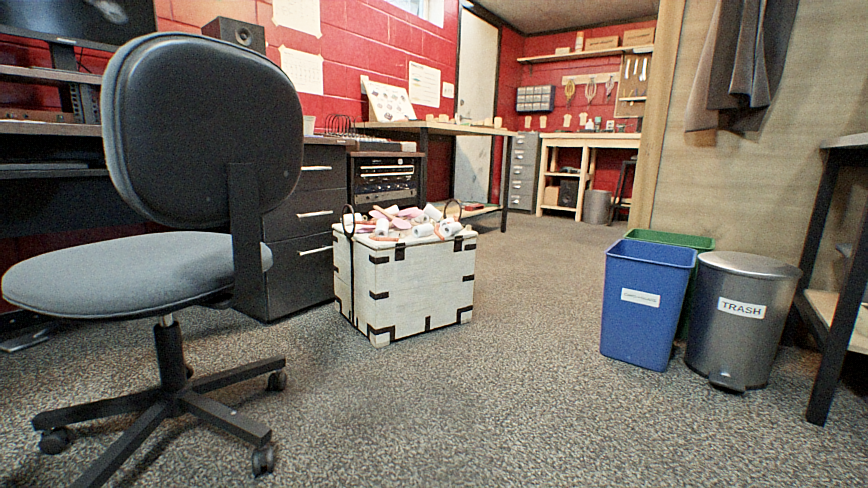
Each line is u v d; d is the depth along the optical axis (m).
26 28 1.172
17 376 1.178
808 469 0.916
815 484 0.874
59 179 1.363
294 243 1.561
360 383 1.195
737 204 1.582
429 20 3.346
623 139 3.730
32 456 0.885
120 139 0.550
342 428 1.003
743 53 1.362
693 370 1.314
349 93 2.582
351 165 1.802
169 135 0.596
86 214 1.437
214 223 0.722
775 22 1.374
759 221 1.551
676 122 1.656
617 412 1.097
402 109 2.854
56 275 0.693
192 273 0.747
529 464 0.905
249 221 0.754
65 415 0.881
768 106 1.409
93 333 1.452
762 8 1.339
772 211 1.523
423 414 1.065
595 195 3.938
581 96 4.315
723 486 0.861
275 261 1.503
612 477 0.876
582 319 1.704
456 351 1.402
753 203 1.553
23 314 1.470
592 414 1.086
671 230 1.732
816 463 0.935
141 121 0.557
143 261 0.805
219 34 1.537
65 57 1.285
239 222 0.732
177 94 0.595
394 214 1.617
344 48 2.493
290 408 1.072
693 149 1.637
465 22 3.541
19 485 0.811
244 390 1.144
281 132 0.810
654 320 1.273
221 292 0.815
